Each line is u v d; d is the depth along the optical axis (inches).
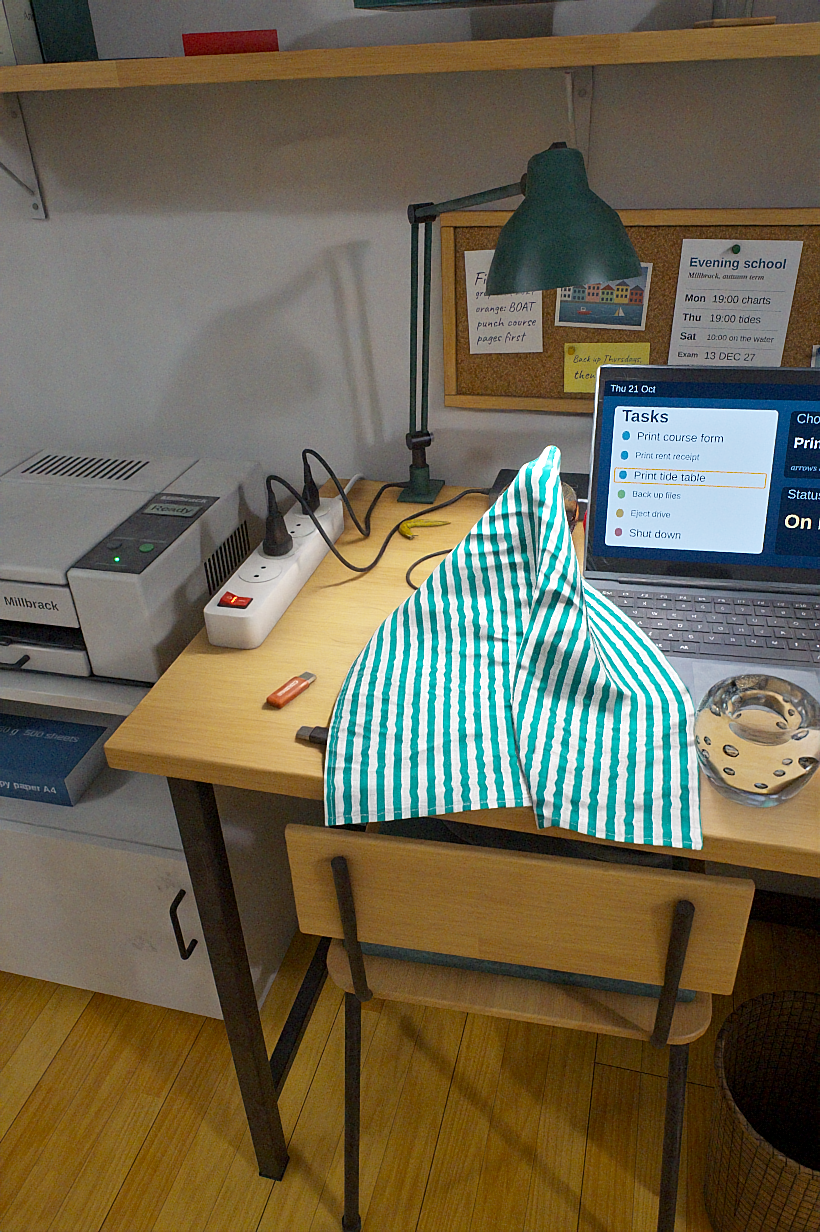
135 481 47.81
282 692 32.70
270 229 45.11
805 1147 46.82
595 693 30.96
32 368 52.75
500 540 33.58
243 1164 47.76
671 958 29.57
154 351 50.18
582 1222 44.70
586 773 28.41
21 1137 49.48
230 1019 40.36
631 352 43.21
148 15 41.55
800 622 34.76
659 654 33.27
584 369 44.17
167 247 46.94
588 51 29.81
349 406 48.87
